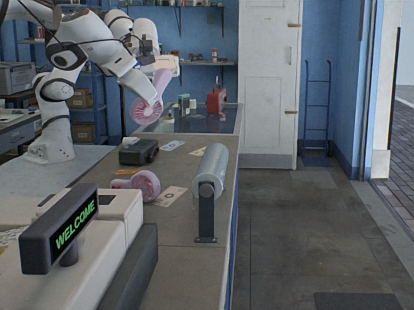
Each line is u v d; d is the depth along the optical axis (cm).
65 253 55.2
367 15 324.5
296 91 361.6
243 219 276.9
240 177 354.5
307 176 359.6
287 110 365.2
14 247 61.8
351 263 226.5
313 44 414.0
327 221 275.7
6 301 48.6
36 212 69.8
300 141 409.8
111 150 173.3
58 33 90.1
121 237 67.6
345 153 374.5
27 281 52.4
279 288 203.7
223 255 86.4
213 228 92.7
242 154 374.1
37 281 52.4
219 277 78.7
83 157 163.2
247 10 348.5
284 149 372.4
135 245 73.6
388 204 303.7
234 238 219.3
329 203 304.3
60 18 97.0
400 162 402.3
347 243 247.6
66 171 147.3
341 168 381.5
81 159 160.8
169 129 249.3
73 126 410.2
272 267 221.6
